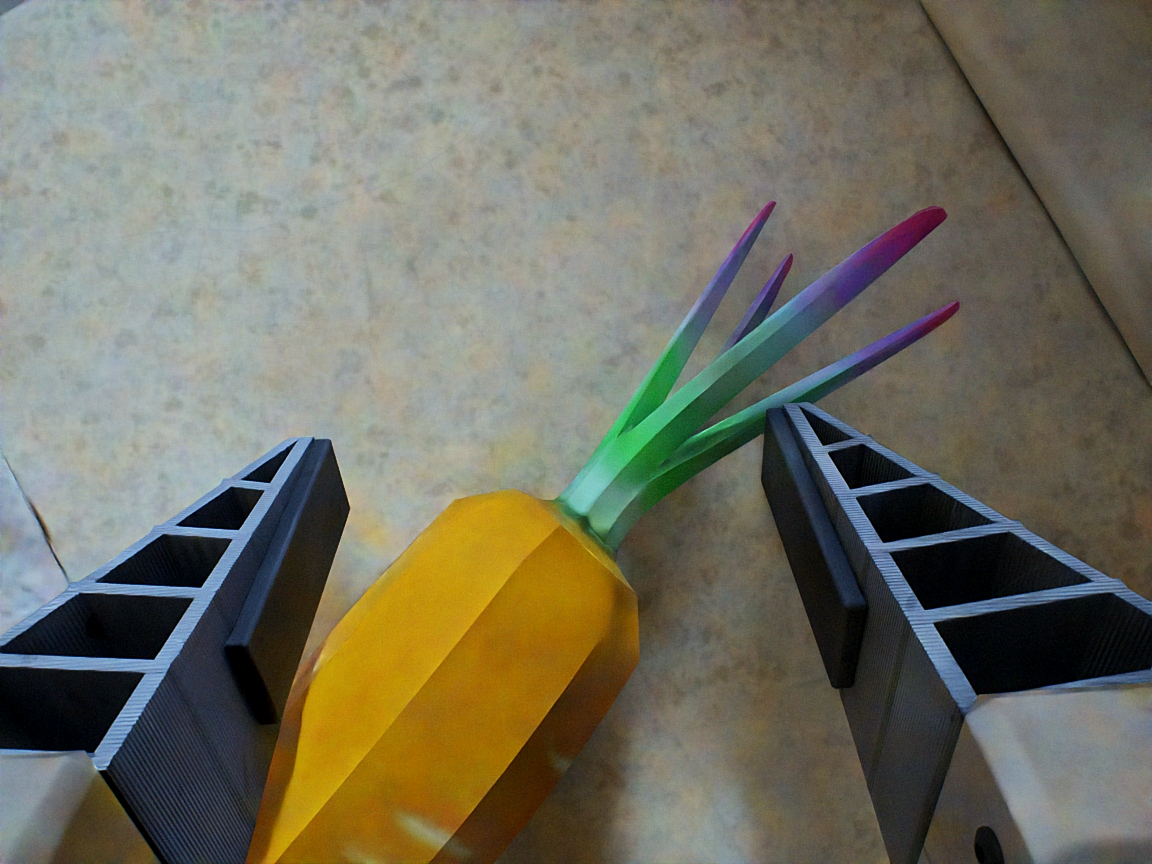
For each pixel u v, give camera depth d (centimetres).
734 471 11.2
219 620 6.9
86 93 10.5
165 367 10.5
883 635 6.5
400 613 8.3
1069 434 11.7
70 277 10.4
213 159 10.6
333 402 10.7
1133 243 11.0
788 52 11.4
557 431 10.9
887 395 11.4
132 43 10.5
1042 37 10.9
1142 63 11.1
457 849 8.0
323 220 10.7
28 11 10.5
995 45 10.9
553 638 8.1
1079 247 11.4
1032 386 11.6
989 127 11.7
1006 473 11.6
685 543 11.1
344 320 10.7
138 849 5.3
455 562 8.4
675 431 9.3
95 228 10.4
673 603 11.0
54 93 10.4
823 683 11.2
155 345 10.5
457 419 10.8
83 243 10.4
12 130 10.4
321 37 10.8
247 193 10.6
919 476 7.8
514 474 10.9
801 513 8.1
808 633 11.2
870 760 7.1
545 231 11.0
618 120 11.1
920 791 5.9
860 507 7.4
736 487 11.2
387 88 10.8
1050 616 6.1
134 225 10.5
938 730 5.5
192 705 6.3
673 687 11.0
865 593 6.9
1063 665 6.5
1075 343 11.7
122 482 10.4
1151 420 11.8
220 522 8.5
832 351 11.4
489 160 11.0
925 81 11.6
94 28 10.5
